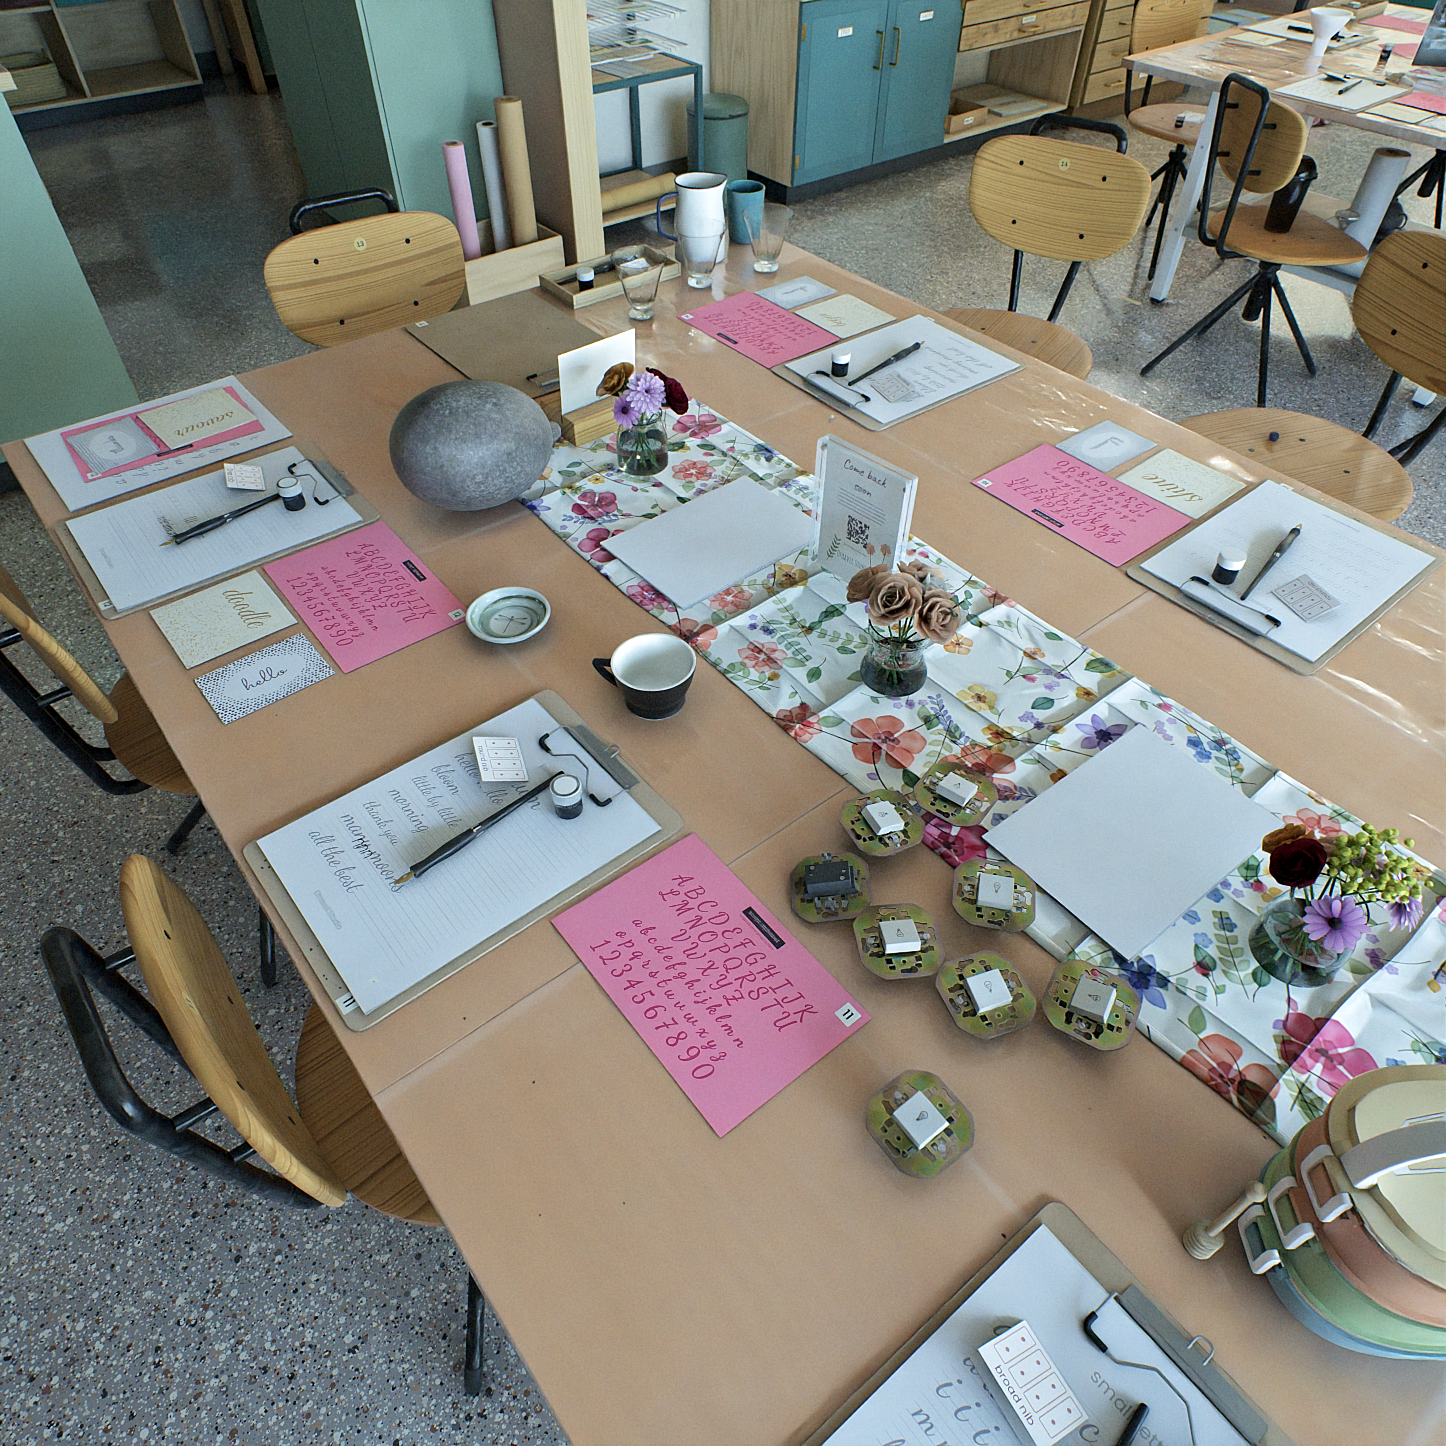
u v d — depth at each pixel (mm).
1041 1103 784
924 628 1003
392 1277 1383
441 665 1126
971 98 4952
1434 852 957
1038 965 869
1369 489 1847
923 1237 716
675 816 975
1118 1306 681
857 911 886
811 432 1482
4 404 2563
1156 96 5261
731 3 3918
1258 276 2975
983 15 4222
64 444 1436
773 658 1137
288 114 3743
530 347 1655
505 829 959
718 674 1120
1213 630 1179
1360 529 1312
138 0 4781
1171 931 892
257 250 3845
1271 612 1193
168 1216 1435
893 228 4052
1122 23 4700
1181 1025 829
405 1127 767
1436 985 857
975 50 4327
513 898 905
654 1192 736
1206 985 855
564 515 1326
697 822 974
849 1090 790
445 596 1208
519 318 1729
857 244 3934
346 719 1067
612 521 1319
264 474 1381
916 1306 686
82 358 2614
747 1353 666
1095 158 2089
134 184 4330
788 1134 766
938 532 1310
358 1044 813
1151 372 3222
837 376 1586
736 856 947
